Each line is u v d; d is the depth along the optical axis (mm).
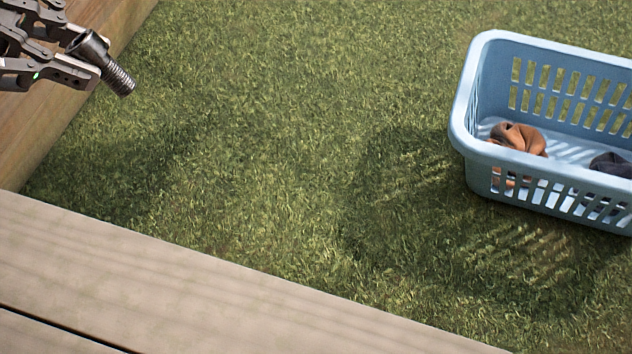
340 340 676
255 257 1664
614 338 1552
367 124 1934
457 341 677
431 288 1621
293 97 1993
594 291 1624
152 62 2071
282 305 698
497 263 1666
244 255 1666
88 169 1818
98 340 676
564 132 1914
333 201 1769
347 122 1937
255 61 2082
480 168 1683
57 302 695
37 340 670
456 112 1645
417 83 2037
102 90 1996
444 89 2024
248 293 705
